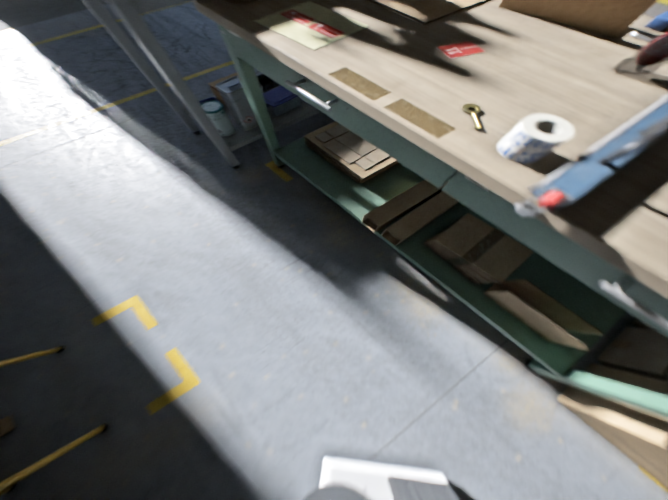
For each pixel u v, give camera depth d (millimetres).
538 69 481
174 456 833
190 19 2014
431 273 925
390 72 476
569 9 527
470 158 385
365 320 1019
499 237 860
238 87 1033
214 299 1055
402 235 895
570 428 866
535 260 947
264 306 1043
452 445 845
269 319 1020
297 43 518
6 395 907
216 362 953
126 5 607
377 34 532
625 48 511
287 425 869
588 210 345
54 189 1297
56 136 1459
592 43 518
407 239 984
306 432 861
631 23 499
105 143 1436
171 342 983
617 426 712
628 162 381
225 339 988
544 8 545
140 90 1637
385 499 727
